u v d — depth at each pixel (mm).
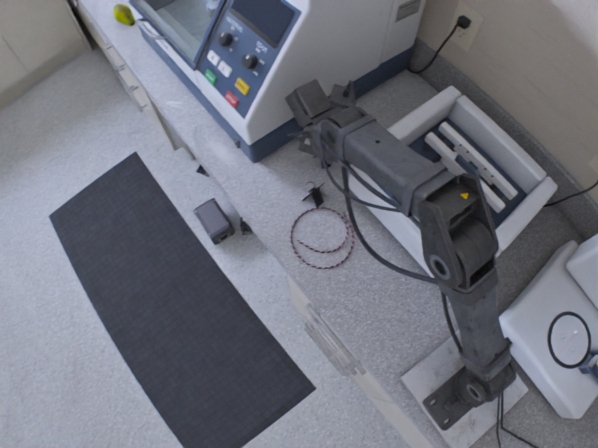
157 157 1958
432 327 730
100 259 1727
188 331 1600
